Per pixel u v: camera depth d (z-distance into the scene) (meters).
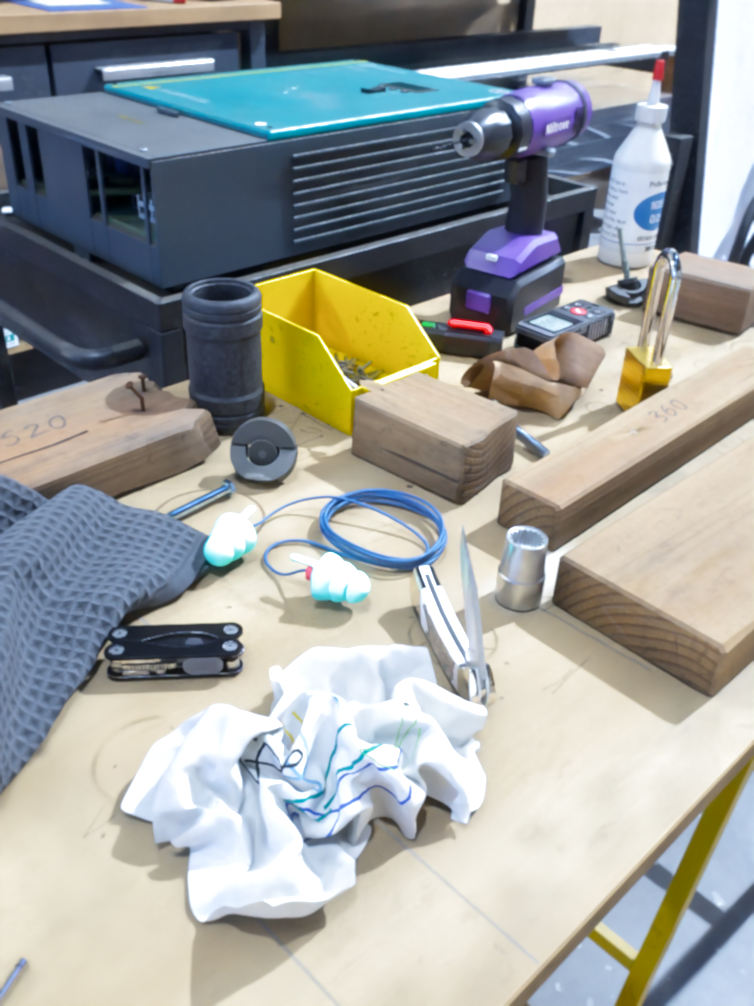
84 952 0.389
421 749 0.437
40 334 0.938
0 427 0.683
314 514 0.671
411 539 0.649
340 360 0.865
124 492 0.683
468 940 0.400
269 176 0.982
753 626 0.528
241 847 0.421
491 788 0.470
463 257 1.182
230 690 0.520
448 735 0.481
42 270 1.053
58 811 0.448
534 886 0.424
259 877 0.402
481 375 0.808
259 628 0.565
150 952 0.391
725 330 0.984
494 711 0.514
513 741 0.496
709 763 0.489
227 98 1.098
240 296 0.749
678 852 1.340
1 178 2.661
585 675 0.541
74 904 0.408
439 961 0.392
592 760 0.487
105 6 2.069
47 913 0.404
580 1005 1.148
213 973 0.384
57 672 0.506
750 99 2.114
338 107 1.078
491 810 0.458
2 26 1.902
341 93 1.155
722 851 1.345
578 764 0.485
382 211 1.114
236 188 0.959
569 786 0.473
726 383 0.794
